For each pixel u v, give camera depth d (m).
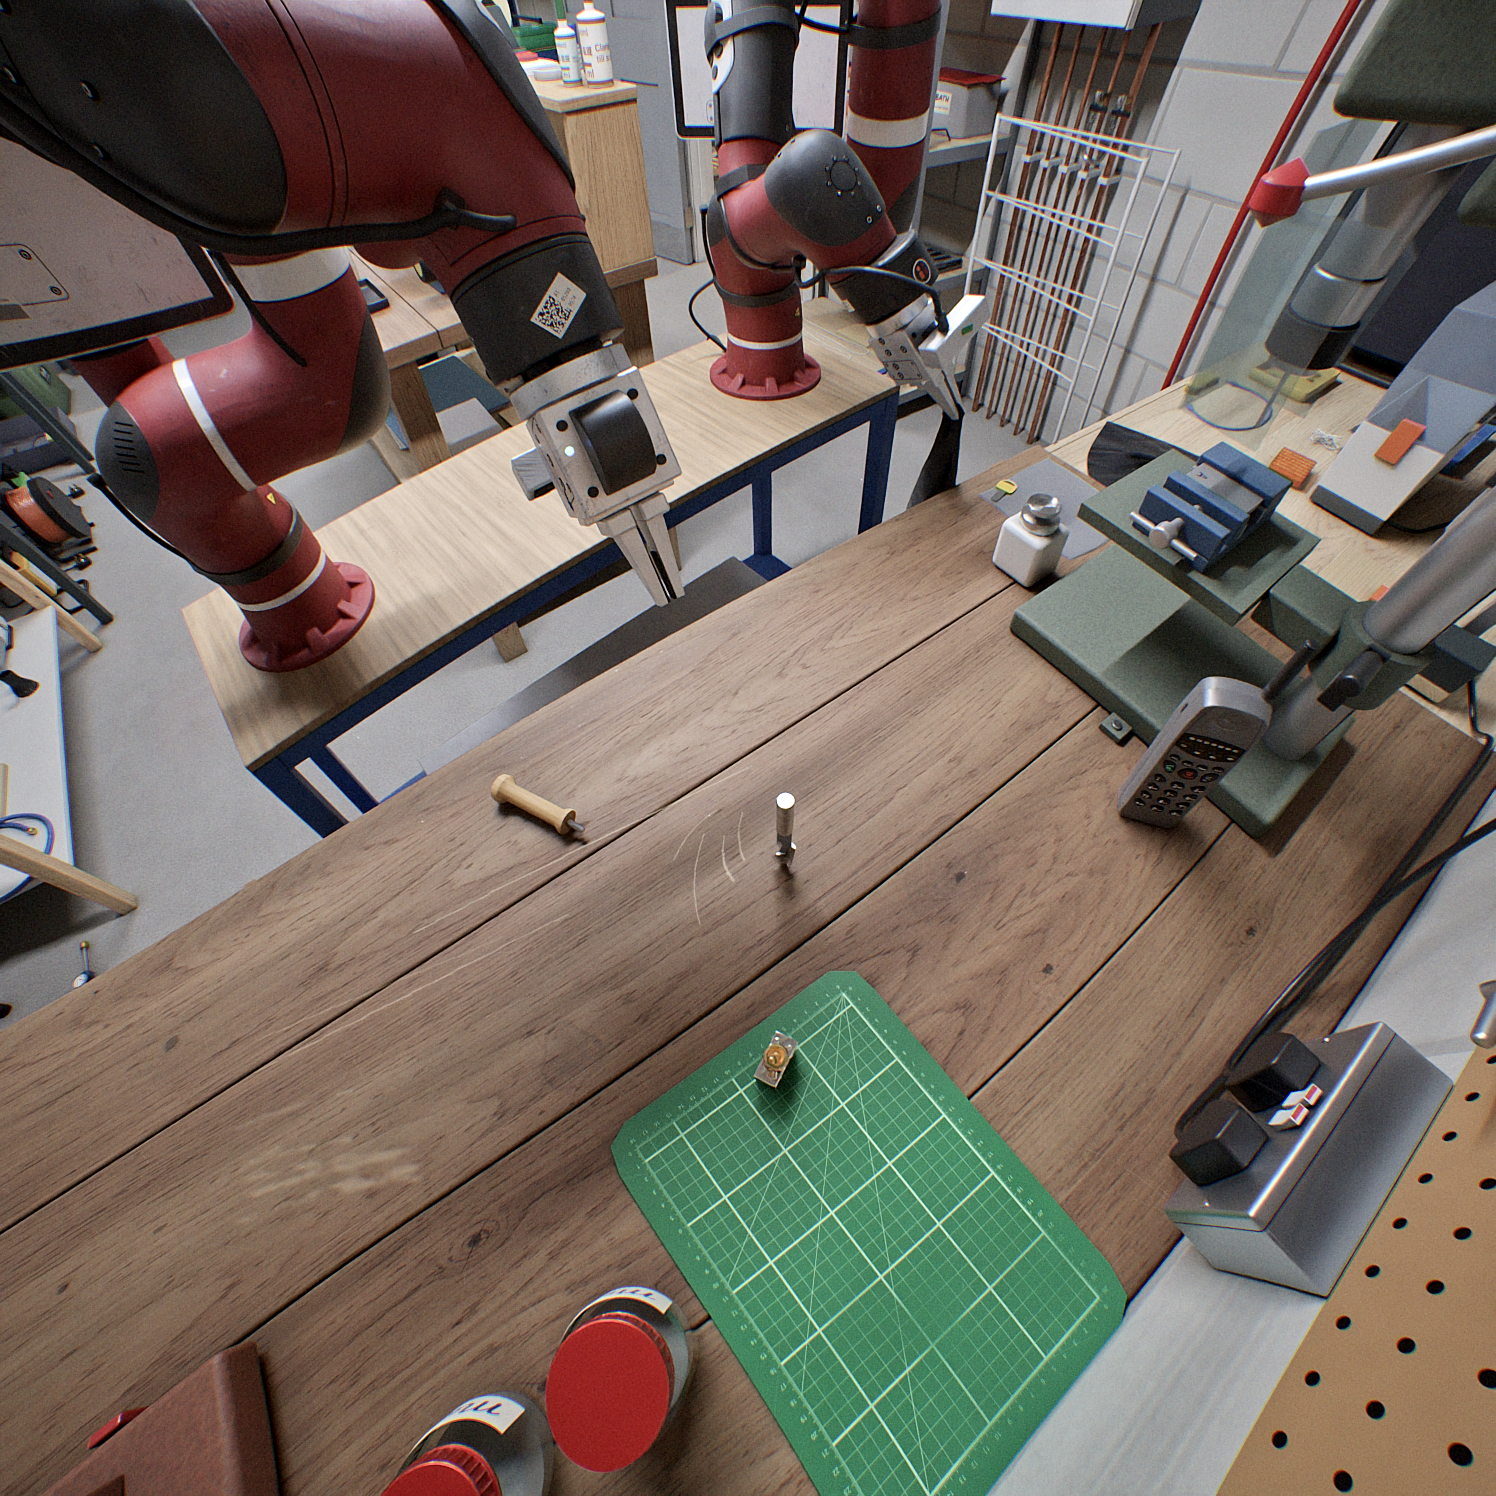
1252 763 0.557
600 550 0.981
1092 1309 0.371
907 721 0.627
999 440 2.438
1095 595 0.673
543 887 0.546
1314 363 0.395
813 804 0.582
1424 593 0.405
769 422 1.130
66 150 0.210
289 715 0.808
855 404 1.160
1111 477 0.918
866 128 0.761
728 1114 0.447
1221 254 1.570
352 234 0.252
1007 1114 0.442
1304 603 0.480
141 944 1.424
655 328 3.023
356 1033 0.479
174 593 2.120
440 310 1.201
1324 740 0.569
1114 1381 0.325
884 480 1.377
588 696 0.651
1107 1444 0.293
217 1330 0.373
